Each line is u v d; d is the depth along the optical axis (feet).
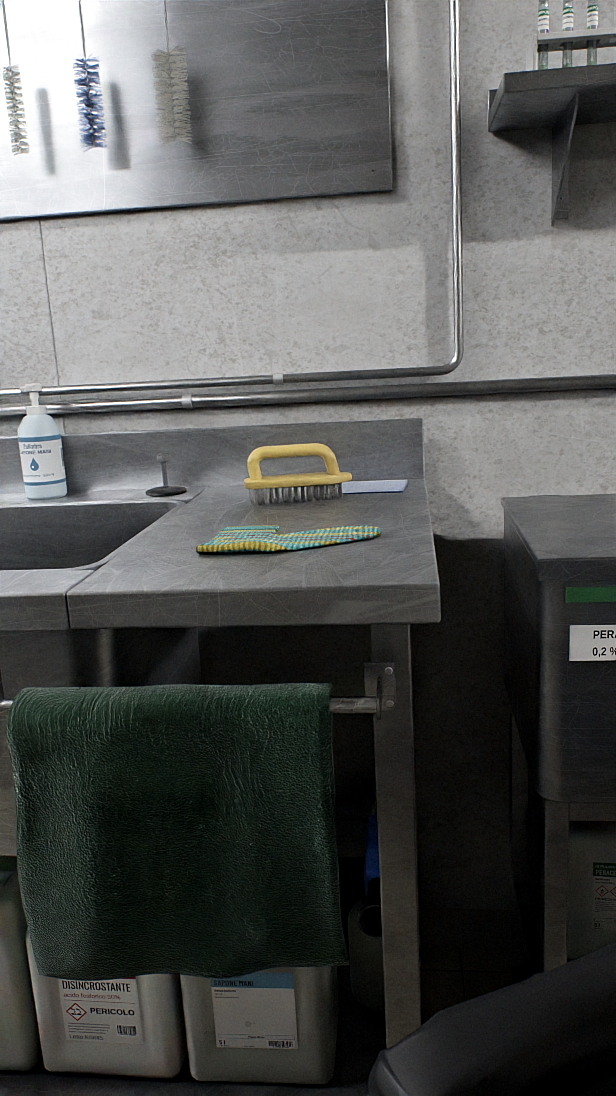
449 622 4.977
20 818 2.696
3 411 4.879
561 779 3.410
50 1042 3.657
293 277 4.623
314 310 4.651
